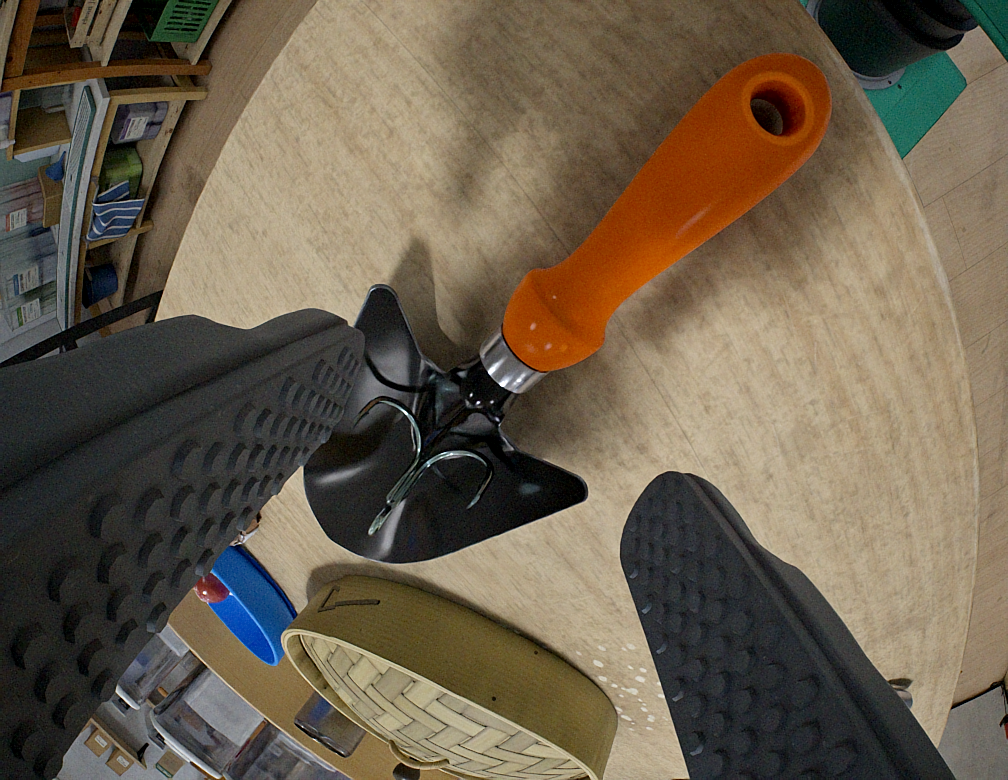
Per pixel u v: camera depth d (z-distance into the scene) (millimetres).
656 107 94
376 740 435
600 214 113
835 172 83
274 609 304
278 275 166
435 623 204
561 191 114
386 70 114
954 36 195
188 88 1064
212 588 316
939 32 193
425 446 163
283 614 313
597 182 109
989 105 399
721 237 103
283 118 133
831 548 125
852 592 128
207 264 182
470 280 136
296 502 237
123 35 863
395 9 103
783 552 133
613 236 93
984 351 633
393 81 115
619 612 176
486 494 149
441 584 215
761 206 95
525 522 135
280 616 308
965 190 529
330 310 163
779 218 94
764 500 129
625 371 130
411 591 223
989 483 716
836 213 87
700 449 131
